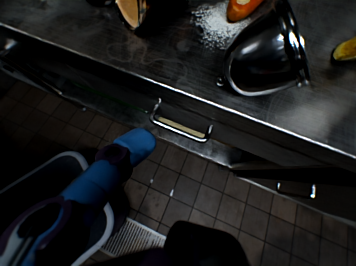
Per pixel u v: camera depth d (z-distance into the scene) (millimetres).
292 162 269
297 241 795
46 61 317
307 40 212
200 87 183
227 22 221
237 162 649
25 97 1066
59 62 290
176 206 844
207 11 229
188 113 259
